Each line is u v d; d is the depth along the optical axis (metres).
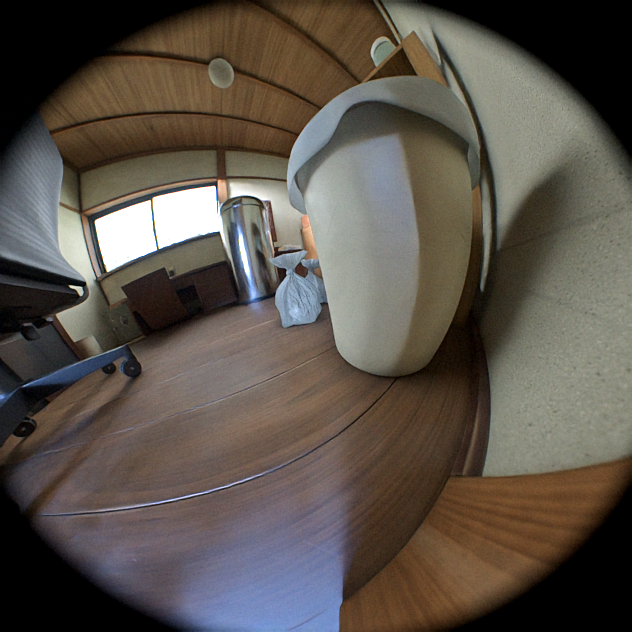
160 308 0.525
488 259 0.101
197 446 0.054
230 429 0.083
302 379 0.155
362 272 0.089
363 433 0.077
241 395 0.131
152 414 0.065
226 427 0.085
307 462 0.058
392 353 0.111
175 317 0.646
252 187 0.907
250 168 0.721
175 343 0.314
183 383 0.140
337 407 0.110
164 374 0.155
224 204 0.404
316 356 0.199
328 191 0.063
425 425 0.062
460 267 0.054
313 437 0.081
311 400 0.123
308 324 0.316
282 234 1.455
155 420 0.060
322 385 0.142
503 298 0.060
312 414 0.106
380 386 0.123
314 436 0.082
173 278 0.563
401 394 0.104
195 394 0.122
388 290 0.083
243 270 0.623
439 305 0.072
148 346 0.324
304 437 0.081
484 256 0.118
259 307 0.566
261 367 0.185
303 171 0.063
